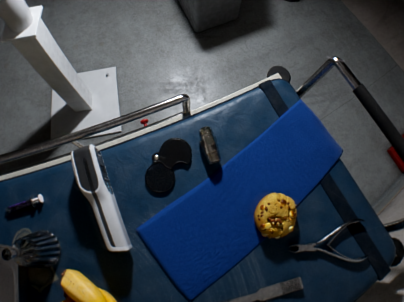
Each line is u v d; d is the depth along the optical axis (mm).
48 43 834
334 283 359
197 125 566
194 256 378
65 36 1510
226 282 353
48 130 1112
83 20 1620
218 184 480
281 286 351
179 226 412
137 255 362
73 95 1070
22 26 689
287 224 413
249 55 1651
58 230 356
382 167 1242
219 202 456
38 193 391
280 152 545
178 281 341
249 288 349
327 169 527
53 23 1557
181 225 414
